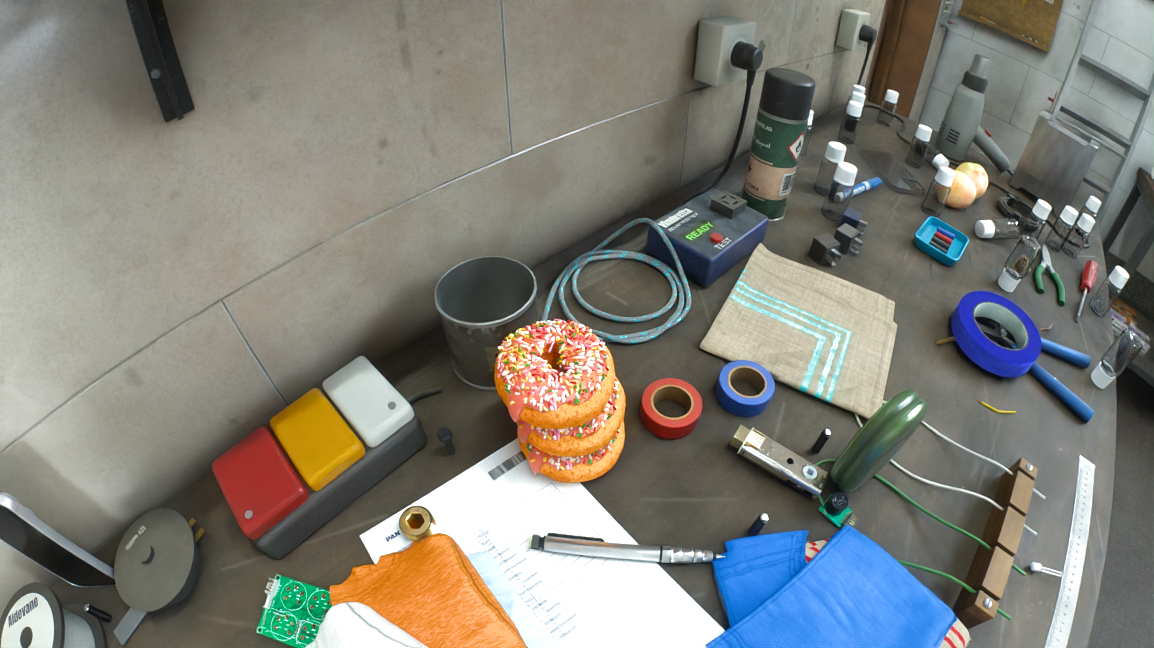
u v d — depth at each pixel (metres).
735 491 0.377
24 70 0.143
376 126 0.356
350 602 0.282
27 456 0.227
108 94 0.194
